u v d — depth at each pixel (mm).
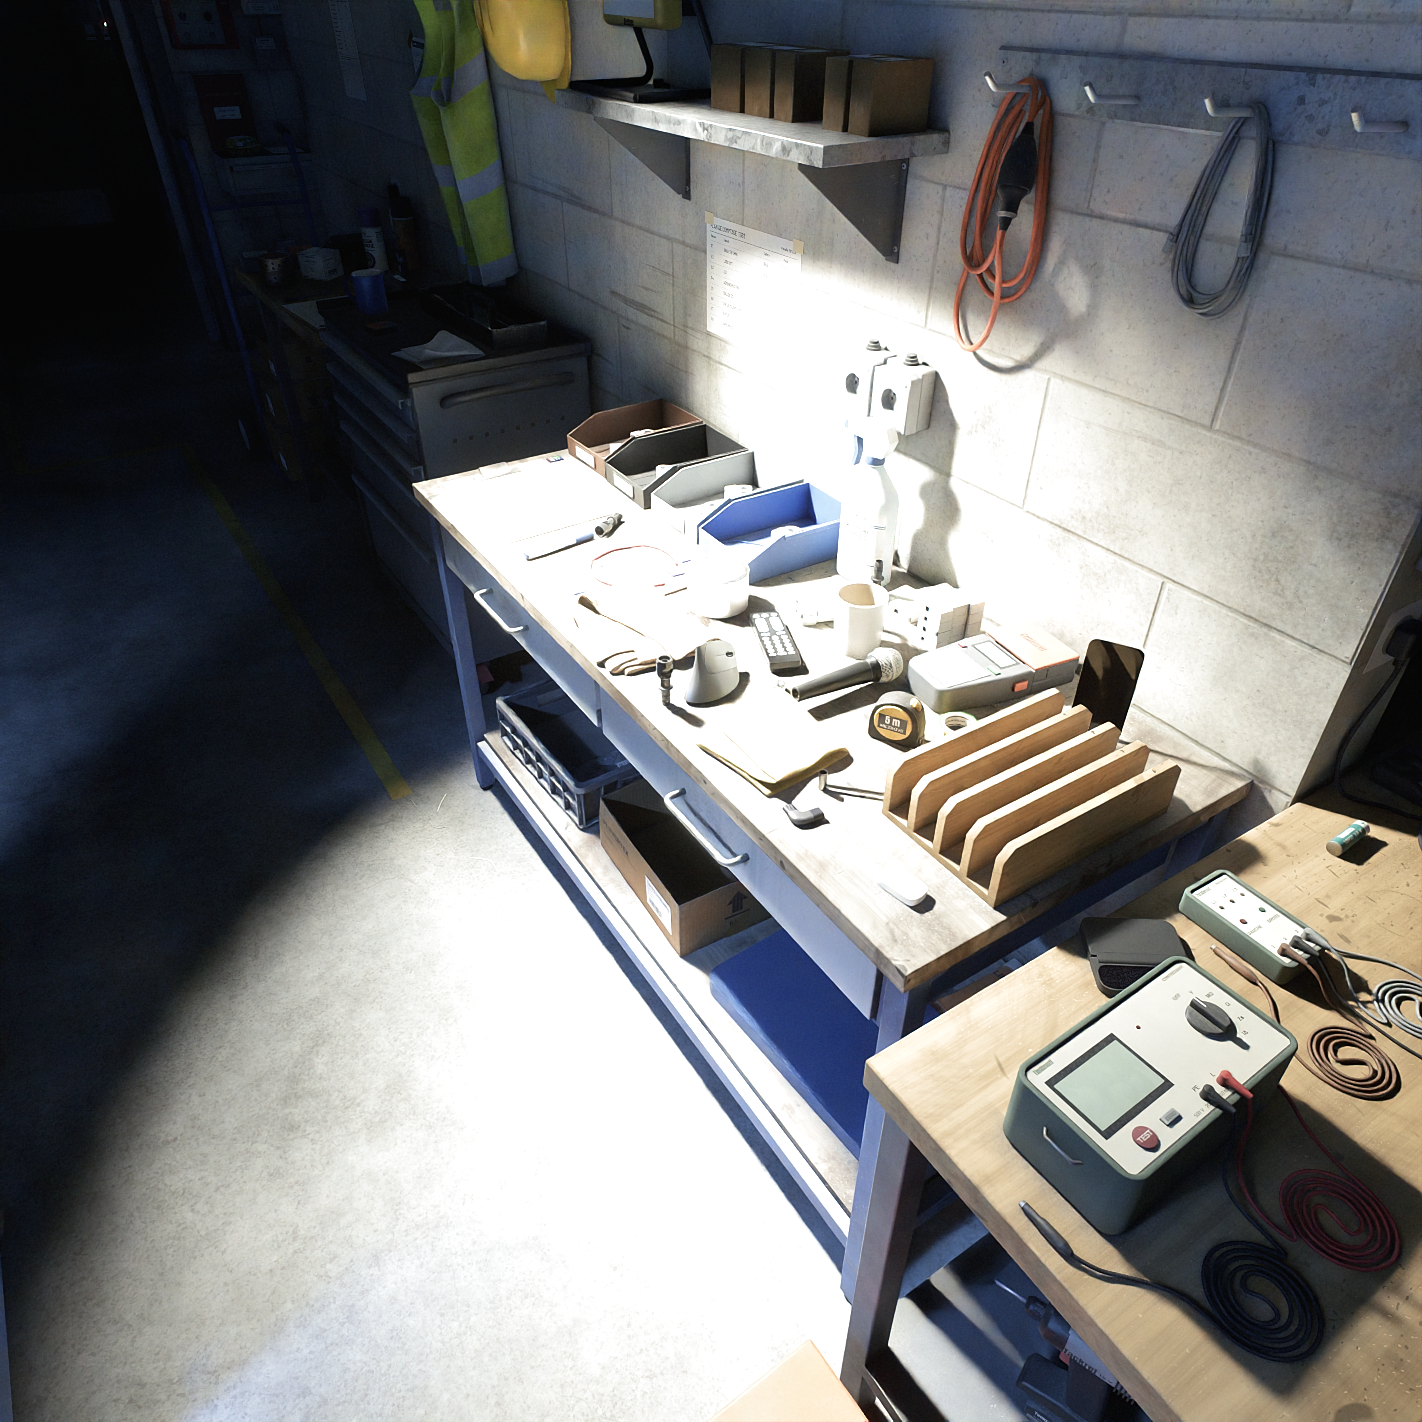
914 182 1493
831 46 1545
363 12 3060
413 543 2633
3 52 6950
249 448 4153
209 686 2905
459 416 2389
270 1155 1771
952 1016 1034
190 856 2357
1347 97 1003
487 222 2629
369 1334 1544
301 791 2540
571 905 2235
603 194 2240
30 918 2207
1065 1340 1176
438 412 2357
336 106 3546
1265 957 1067
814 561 1803
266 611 3239
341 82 3423
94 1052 1938
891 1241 1156
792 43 1611
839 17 1514
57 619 3194
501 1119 1824
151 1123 1821
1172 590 1348
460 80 2475
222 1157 1769
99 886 2281
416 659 3020
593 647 1559
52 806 2495
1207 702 1359
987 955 1281
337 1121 1822
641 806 2136
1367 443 1091
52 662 3001
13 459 4192
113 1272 1619
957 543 1658
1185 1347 792
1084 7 1199
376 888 2275
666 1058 1924
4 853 2365
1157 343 1254
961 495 1616
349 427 2843
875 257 1607
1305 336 1109
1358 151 1012
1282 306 1118
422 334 2569
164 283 6422
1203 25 1097
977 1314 1397
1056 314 1361
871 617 1518
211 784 2561
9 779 2576
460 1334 1543
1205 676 1348
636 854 1941
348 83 3367
